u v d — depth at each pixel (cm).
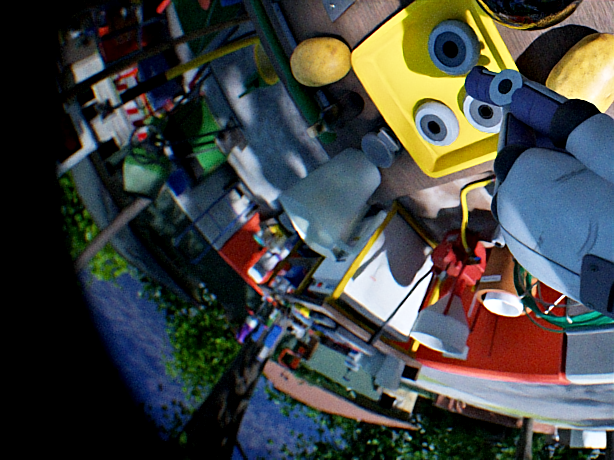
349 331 96.1
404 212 162.4
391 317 104.1
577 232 8.6
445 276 131.9
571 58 26.6
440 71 33.1
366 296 115.4
